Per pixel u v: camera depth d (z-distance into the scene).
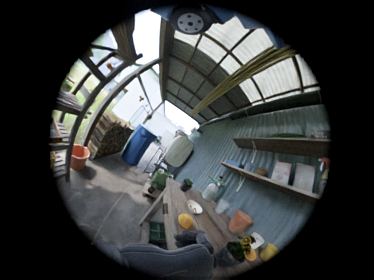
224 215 0.363
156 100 5.731
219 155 1.018
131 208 0.495
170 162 1.546
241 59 0.392
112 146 0.896
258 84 0.549
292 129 0.258
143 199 0.771
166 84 1.540
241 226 0.176
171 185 0.457
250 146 0.585
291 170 0.188
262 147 0.458
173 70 1.043
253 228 0.167
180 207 0.283
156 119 8.019
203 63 0.715
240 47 0.258
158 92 4.895
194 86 1.304
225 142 1.070
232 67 0.566
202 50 0.499
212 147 1.288
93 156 0.498
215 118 2.066
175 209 0.251
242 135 0.845
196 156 1.588
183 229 0.154
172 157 1.552
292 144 0.188
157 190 1.095
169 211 0.238
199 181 0.993
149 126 7.784
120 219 0.276
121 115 3.573
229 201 0.473
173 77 1.245
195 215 0.269
